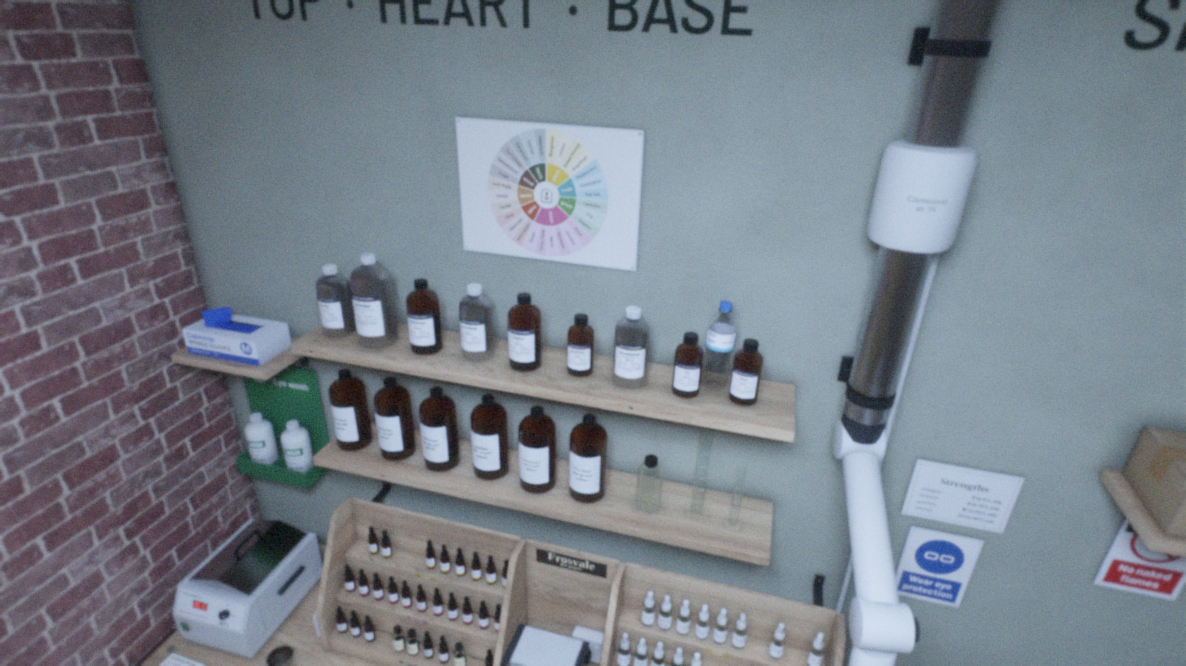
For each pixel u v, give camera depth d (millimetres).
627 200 1383
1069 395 1305
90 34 1452
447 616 1795
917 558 1554
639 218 1400
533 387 1415
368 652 1808
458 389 1740
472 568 1825
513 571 1666
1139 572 1413
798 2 1151
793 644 1613
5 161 1328
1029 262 1223
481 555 1795
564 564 1719
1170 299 1184
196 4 1479
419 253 1593
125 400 1663
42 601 1532
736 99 1246
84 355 1544
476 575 1775
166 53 1555
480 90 1379
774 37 1185
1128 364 1250
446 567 1795
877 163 1225
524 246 1497
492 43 1330
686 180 1338
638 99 1297
